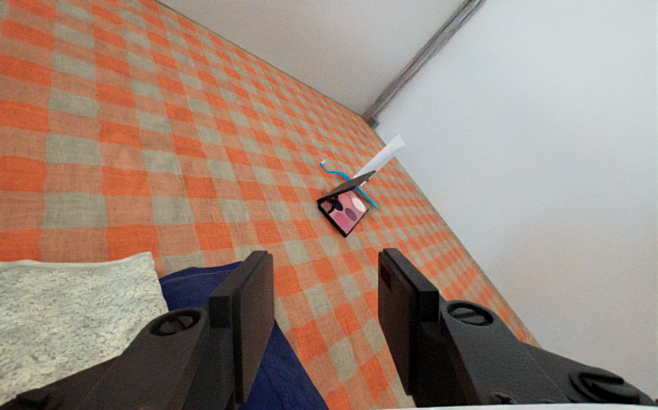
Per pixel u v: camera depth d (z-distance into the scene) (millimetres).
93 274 154
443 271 585
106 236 188
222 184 299
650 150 604
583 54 689
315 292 288
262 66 658
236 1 563
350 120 917
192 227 239
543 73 742
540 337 715
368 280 370
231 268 203
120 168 229
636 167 617
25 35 251
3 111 196
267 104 528
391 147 524
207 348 52
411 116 999
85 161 213
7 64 221
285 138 484
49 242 165
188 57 436
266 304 86
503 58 809
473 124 854
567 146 700
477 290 656
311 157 506
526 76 767
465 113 872
